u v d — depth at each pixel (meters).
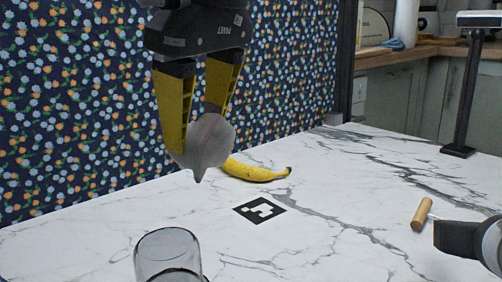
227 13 0.304
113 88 0.683
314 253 0.531
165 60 0.278
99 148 0.694
